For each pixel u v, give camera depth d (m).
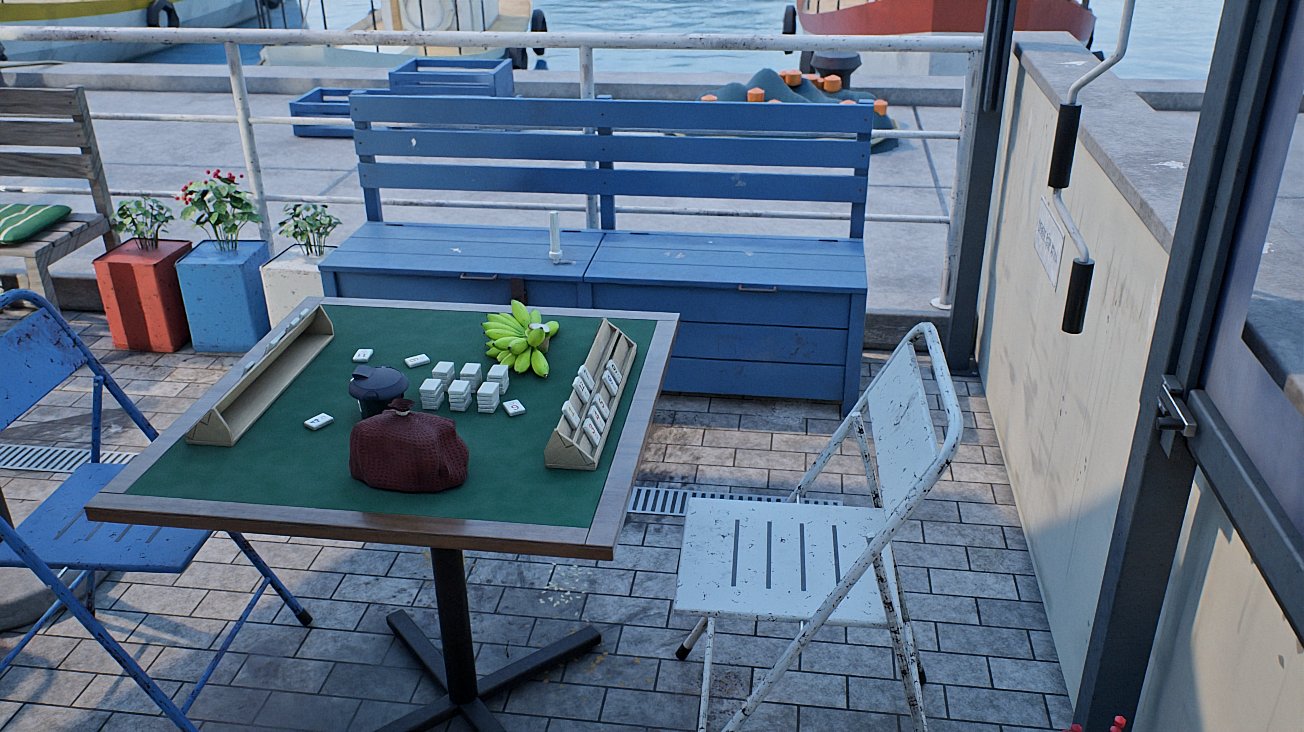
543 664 2.320
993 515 2.843
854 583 1.705
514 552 1.549
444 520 1.582
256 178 3.857
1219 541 1.516
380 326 2.192
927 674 2.326
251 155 3.819
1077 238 1.572
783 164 3.383
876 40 3.341
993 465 3.059
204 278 3.661
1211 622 1.530
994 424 3.246
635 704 2.261
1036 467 2.663
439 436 1.626
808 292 3.163
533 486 1.660
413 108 3.478
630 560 2.696
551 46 3.498
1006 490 2.946
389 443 1.622
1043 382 2.635
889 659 2.368
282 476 1.697
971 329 3.495
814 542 1.998
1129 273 1.993
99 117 3.847
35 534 2.063
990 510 2.864
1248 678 1.401
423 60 6.370
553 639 2.443
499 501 1.626
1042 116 2.804
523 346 1.983
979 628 2.453
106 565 1.973
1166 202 1.858
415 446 1.604
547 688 2.306
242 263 3.635
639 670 2.350
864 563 1.684
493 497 1.635
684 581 1.900
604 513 1.592
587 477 1.681
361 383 1.818
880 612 1.823
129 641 2.461
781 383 3.307
